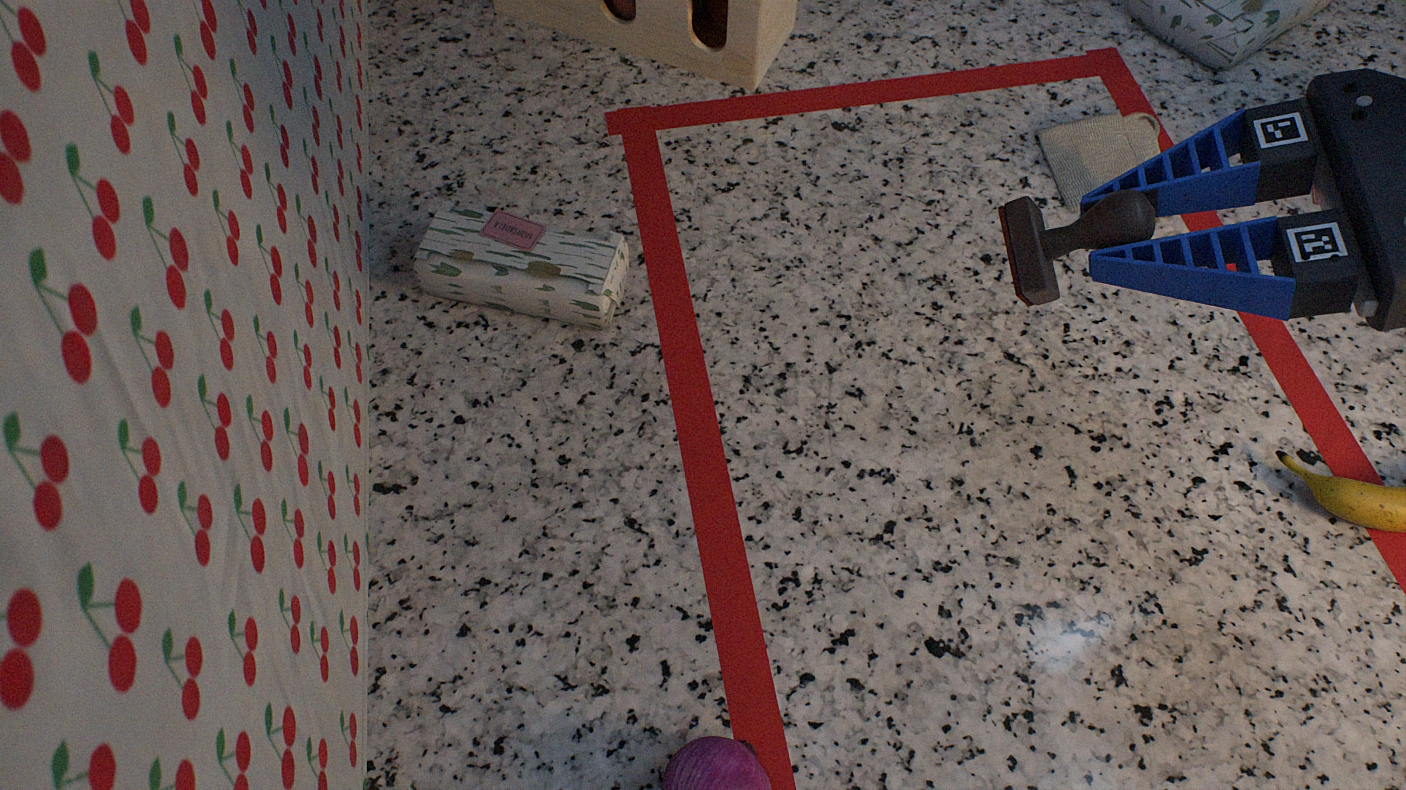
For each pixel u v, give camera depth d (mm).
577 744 659
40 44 365
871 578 728
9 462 307
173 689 393
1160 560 741
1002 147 982
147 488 395
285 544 549
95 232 384
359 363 788
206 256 494
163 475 411
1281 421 811
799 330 852
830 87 1025
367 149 955
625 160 961
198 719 412
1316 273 403
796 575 728
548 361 828
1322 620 719
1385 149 416
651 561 731
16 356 319
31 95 353
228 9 590
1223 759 664
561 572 725
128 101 432
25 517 311
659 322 853
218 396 482
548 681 681
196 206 491
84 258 372
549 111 996
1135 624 713
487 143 969
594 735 662
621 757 655
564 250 821
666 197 935
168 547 406
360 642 674
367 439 778
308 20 791
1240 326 864
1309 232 414
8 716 290
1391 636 714
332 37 872
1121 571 736
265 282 581
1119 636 708
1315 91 449
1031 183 955
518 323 849
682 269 886
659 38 1017
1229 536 753
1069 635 708
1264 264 904
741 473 774
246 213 565
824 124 995
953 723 672
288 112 688
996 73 1042
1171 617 717
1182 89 1034
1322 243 409
